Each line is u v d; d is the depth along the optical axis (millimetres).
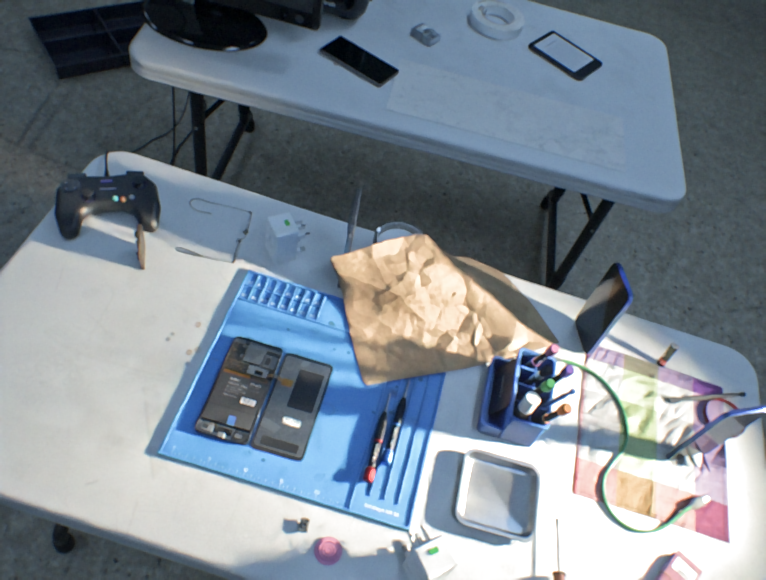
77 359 950
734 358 1178
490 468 969
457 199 2168
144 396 937
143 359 969
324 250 1149
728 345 2018
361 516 894
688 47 3012
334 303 1085
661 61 1714
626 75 1645
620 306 1014
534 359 986
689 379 1131
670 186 1425
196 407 939
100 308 1004
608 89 1595
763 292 2180
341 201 2068
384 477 930
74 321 984
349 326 1061
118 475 868
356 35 1533
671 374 1130
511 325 1097
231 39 1418
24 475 847
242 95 1372
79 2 2396
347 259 1038
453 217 2117
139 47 1368
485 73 1540
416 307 1070
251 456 913
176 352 985
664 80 1664
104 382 938
